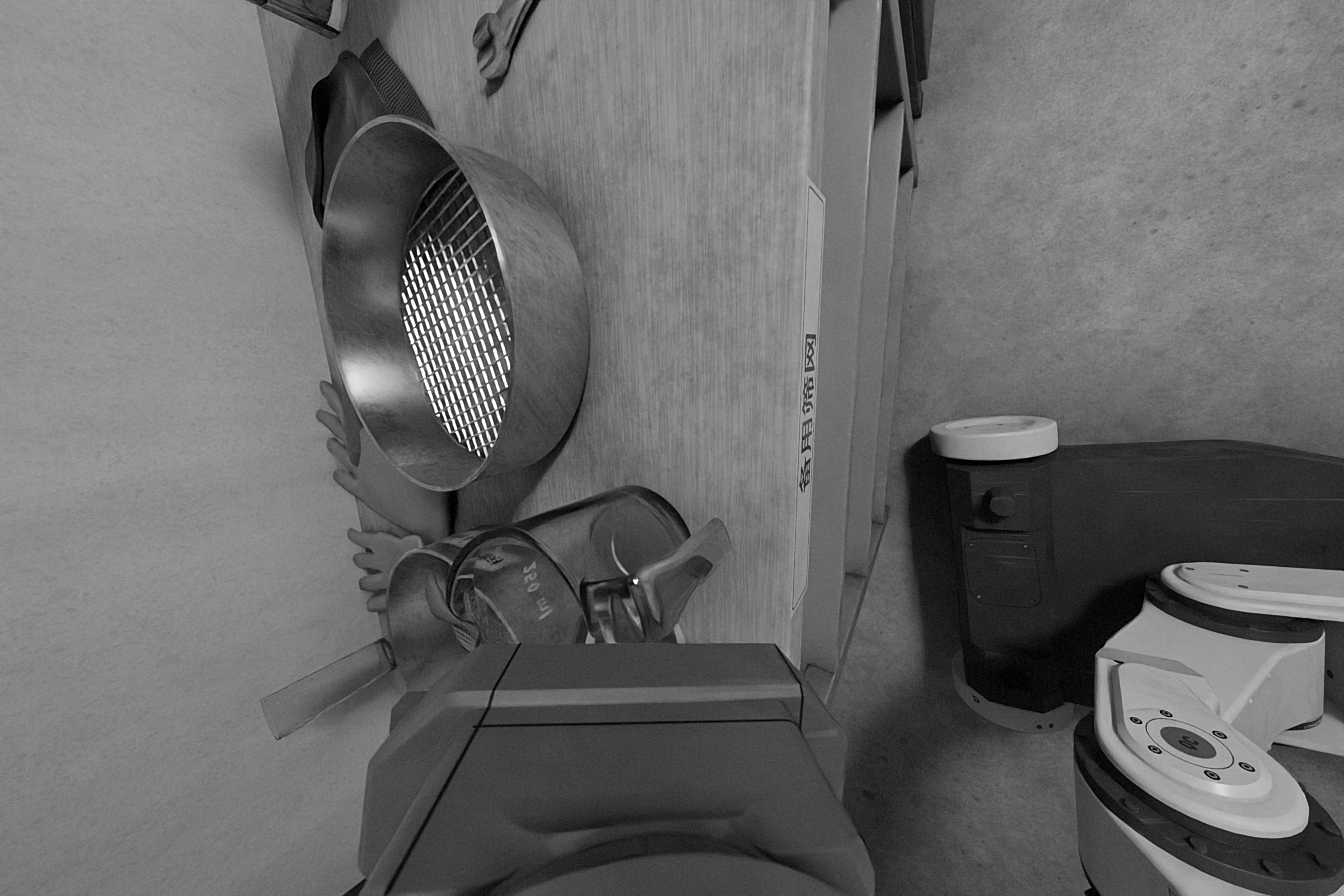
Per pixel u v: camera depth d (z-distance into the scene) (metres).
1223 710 0.401
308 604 0.454
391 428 0.291
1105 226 0.718
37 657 0.315
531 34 0.216
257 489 0.411
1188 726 0.345
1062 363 0.781
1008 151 0.764
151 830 0.372
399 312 0.315
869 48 0.354
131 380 0.341
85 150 0.313
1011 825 0.985
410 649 0.344
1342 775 0.696
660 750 0.086
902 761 1.097
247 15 0.377
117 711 0.350
